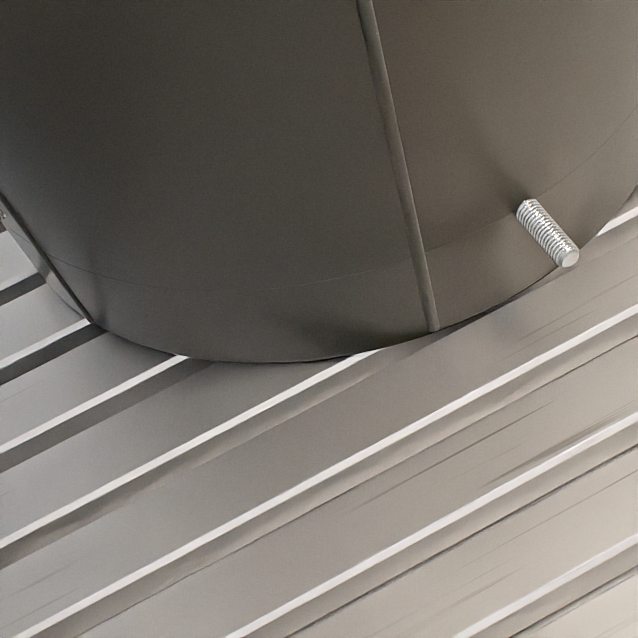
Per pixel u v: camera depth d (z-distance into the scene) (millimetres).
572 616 465
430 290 528
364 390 538
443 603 477
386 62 453
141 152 474
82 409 560
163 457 537
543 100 493
